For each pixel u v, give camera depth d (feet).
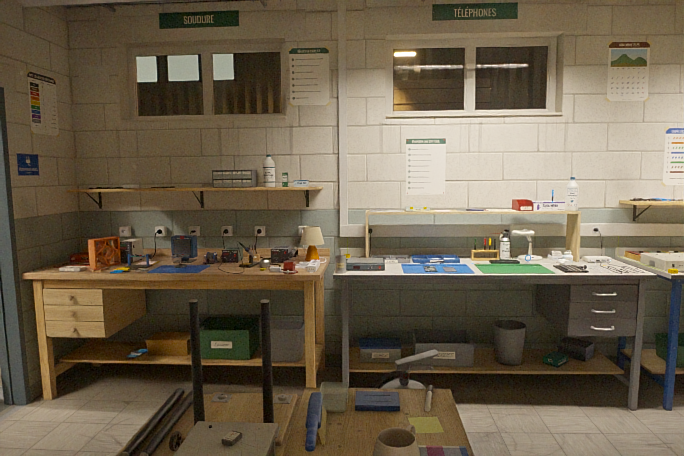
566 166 11.563
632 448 8.534
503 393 10.815
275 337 10.889
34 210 10.741
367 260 10.471
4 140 9.803
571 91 11.362
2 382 10.358
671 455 8.285
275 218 12.105
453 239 11.916
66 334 10.431
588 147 11.488
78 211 12.404
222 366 12.532
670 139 11.349
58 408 10.247
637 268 10.008
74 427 9.460
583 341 11.416
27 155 10.491
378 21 11.433
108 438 9.062
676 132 11.323
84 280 10.333
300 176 11.966
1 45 9.729
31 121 10.627
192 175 12.104
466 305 12.093
